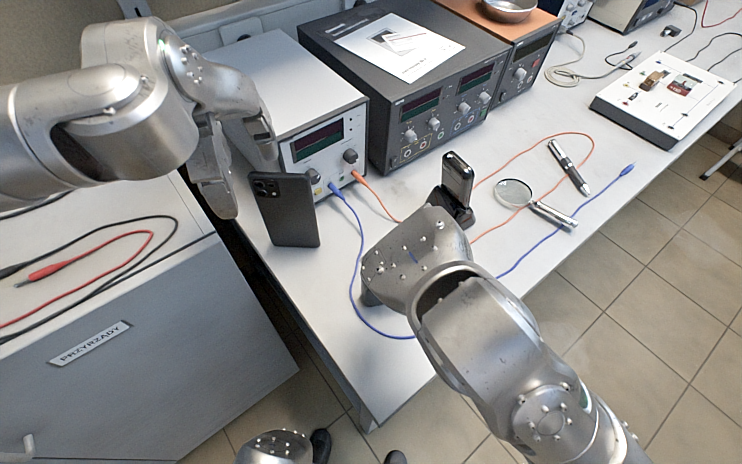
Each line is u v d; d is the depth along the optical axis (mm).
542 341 172
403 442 1071
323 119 461
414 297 204
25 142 169
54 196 494
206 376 716
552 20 673
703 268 1458
